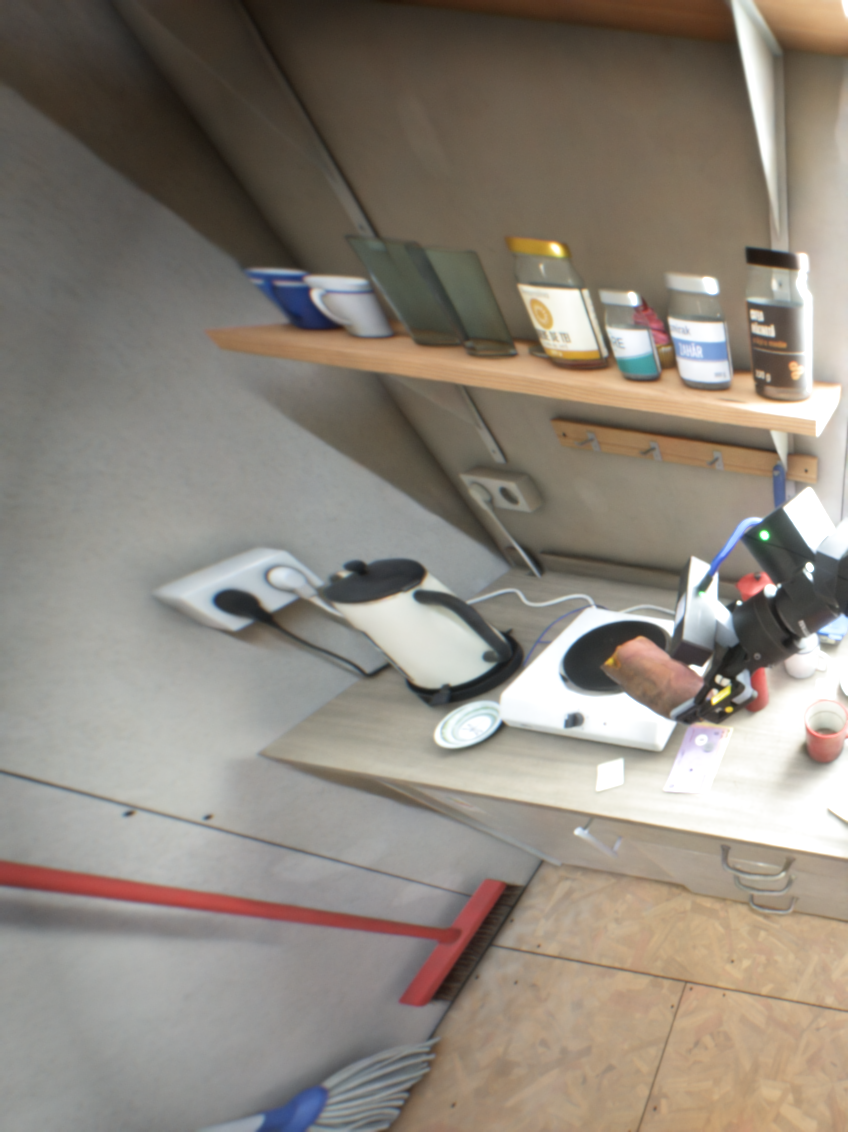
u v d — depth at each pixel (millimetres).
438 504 820
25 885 428
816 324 554
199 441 526
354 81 447
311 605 656
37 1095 483
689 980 1107
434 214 523
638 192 482
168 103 470
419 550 799
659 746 630
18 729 439
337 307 491
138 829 525
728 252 511
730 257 514
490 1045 985
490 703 662
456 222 526
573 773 614
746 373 589
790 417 459
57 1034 490
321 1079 770
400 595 564
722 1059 1005
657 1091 958
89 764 483
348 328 510
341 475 668
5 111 389
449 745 603
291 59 442
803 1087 985
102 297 449
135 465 484
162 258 481
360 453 687
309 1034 740
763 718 720
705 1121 932
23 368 414
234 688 588
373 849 798
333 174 502
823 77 403
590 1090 949
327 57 437
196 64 454
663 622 777
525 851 1199
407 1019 919
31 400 420
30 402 420
